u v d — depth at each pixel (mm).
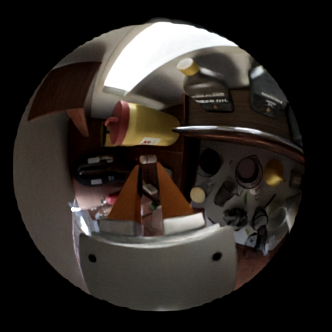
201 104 220
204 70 90
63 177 388
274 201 141
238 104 172
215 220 409
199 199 381
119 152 845
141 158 563
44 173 150
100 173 797
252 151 250
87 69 78
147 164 699
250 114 150
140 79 231
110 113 587
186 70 92
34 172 80
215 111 236
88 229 1892
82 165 611
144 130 315
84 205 704
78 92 103
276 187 143
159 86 280
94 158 676
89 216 2804
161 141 415
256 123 143
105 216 3288
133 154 866
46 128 136
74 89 90
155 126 333
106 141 583
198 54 74
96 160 692
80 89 103
